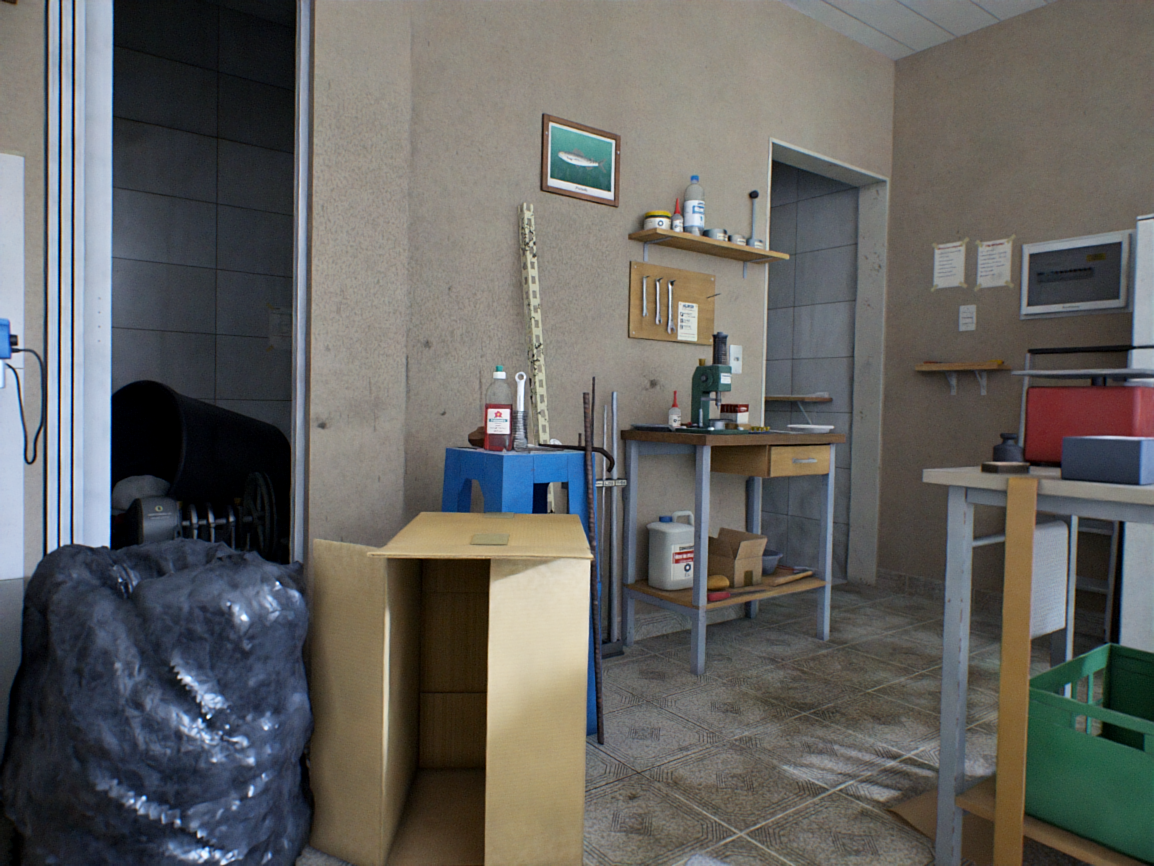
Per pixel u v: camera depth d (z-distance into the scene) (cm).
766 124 336.0
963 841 164.3
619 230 288.8
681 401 311.3
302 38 210.5
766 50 334.3
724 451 298.7
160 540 260.0
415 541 149.3
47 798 124.8
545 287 269.8
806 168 374.6
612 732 215.3
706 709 233.2
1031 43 340.9
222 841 127.7
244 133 361.2
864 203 402.5
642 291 295.1
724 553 289.9
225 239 358.0
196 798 126.2
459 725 190.5
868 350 400.6
